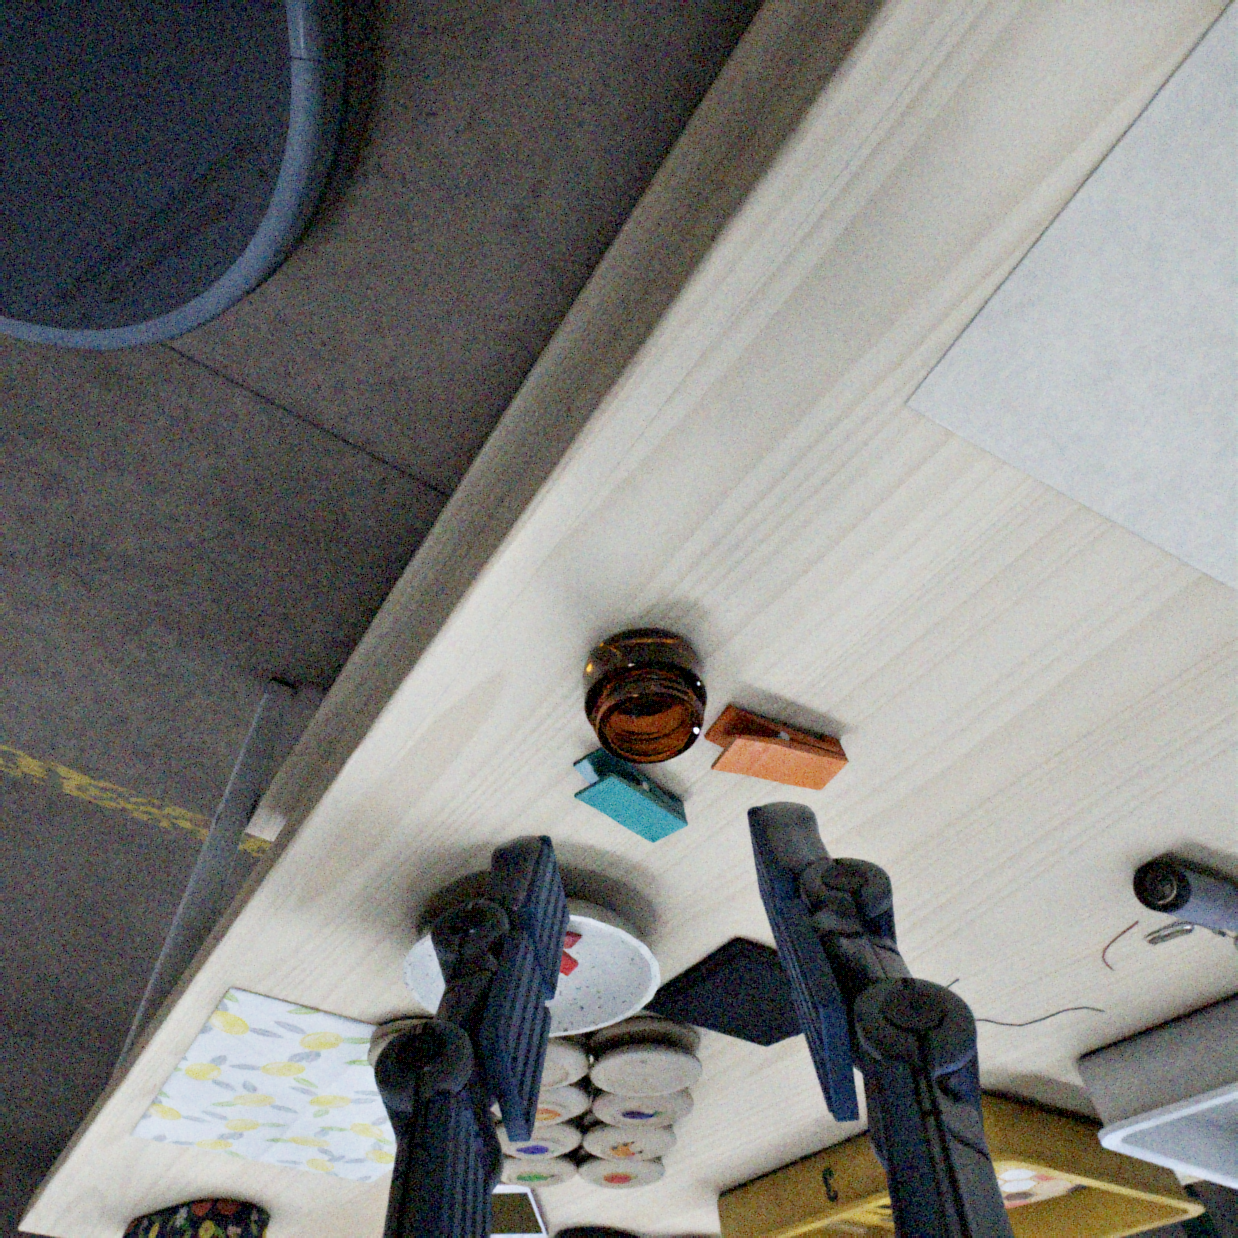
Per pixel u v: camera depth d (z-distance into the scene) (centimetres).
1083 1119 54.2
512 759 31.0
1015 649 27.0
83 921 189.6
